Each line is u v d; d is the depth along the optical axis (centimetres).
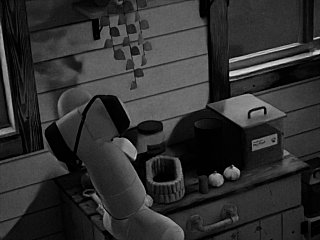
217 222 296.6
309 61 354.9
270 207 313.2
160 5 315.6
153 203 295.0
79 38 304.6
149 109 328.0
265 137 311.8
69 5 298.7
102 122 210.2
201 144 303.6
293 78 353.8
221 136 304.6
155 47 320.4
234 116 313.6
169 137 336.6
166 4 316.7
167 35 321.2
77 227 310.3
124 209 215.0
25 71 296.9
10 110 304.4
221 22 328.3
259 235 315.2
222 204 302.1
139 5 285.5
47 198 319.6
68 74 307.1
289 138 365.8
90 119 210.0
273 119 310.0
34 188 315.6
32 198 316.6
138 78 321.3
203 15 324.8
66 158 210.8
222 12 327.0
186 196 298.1
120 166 209.0
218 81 336.5
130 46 289.0
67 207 315.6
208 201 296.7
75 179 315.2
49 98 306.7
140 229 220.9
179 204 293.2
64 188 309.2
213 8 324.6
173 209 290.7
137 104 324.8
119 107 211.2
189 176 311.7
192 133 341.1
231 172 304.7
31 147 307.5
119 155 209.1
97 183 210.6
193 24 325.0
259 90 347.5
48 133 210.9
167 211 289.8
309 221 347.2
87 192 305.3
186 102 335.0
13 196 312.6
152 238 218.2
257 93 349.9
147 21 289.9
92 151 209.7
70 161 211.8
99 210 289.0
